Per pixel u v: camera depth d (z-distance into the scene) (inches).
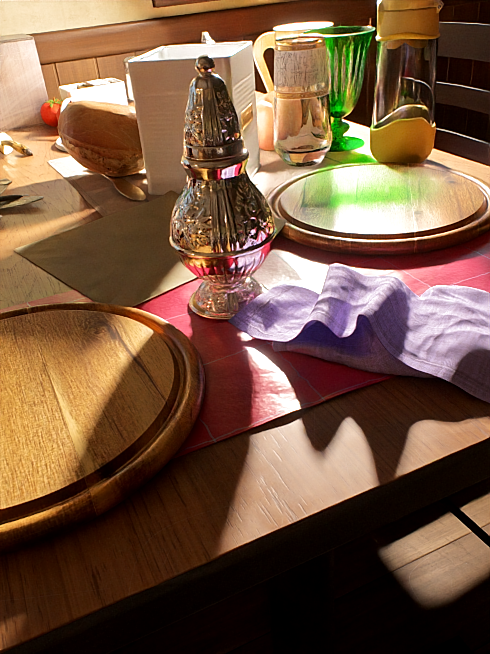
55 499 12.58
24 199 29.98
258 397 15.63
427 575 43.76
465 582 43.05
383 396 15.36
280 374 16.44
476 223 22.51
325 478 13.16
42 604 11.10
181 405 14.76
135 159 31.42
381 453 13.67
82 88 46.38
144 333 17.65
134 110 30.85
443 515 48.14
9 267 23.97
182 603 11.61
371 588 43.23
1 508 12.30
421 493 13.37
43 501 12.50
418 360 15.65
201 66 16.17
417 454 13.55
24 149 38.11
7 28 48.85
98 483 12.98
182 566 11.55
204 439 14.48
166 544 12.01
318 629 26.43
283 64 29.13
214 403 15.61
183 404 14.77
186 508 12.75
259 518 12.38
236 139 17.00
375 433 14.23
